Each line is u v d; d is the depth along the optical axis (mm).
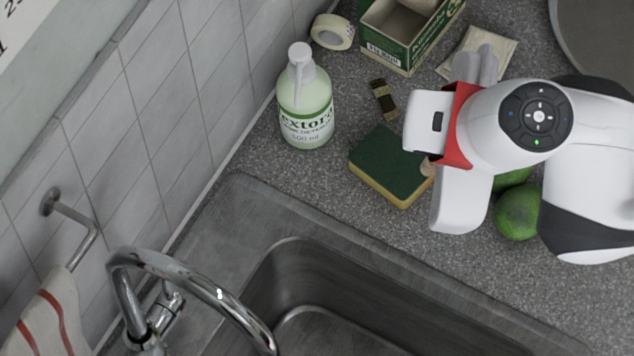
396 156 2007
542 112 1535
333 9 2150
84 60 1581
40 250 1667
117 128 1704
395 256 1975
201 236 2002
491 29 2125
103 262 1838
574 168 1582
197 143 1936
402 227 1997
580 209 1574
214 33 1827
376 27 2118
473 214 1726
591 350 1910
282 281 2068
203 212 2016
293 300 2122
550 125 1533
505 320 1931
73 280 1590
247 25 1908
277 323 2126
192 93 1850
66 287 1584
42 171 1587
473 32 2102
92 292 1848
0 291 1623
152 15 1655
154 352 1872
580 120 1549
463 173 1725
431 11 2073
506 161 1574
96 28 1573
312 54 2119
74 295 1599
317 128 2008
